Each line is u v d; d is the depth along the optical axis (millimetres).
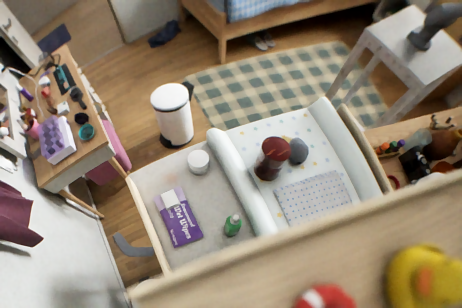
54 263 918
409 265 105
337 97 997
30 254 776
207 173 581
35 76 855
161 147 1444
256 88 1168
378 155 426
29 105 883
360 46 402
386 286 131
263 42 1056
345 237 145
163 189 621
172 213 602
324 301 139
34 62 875
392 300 124
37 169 901
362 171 408
